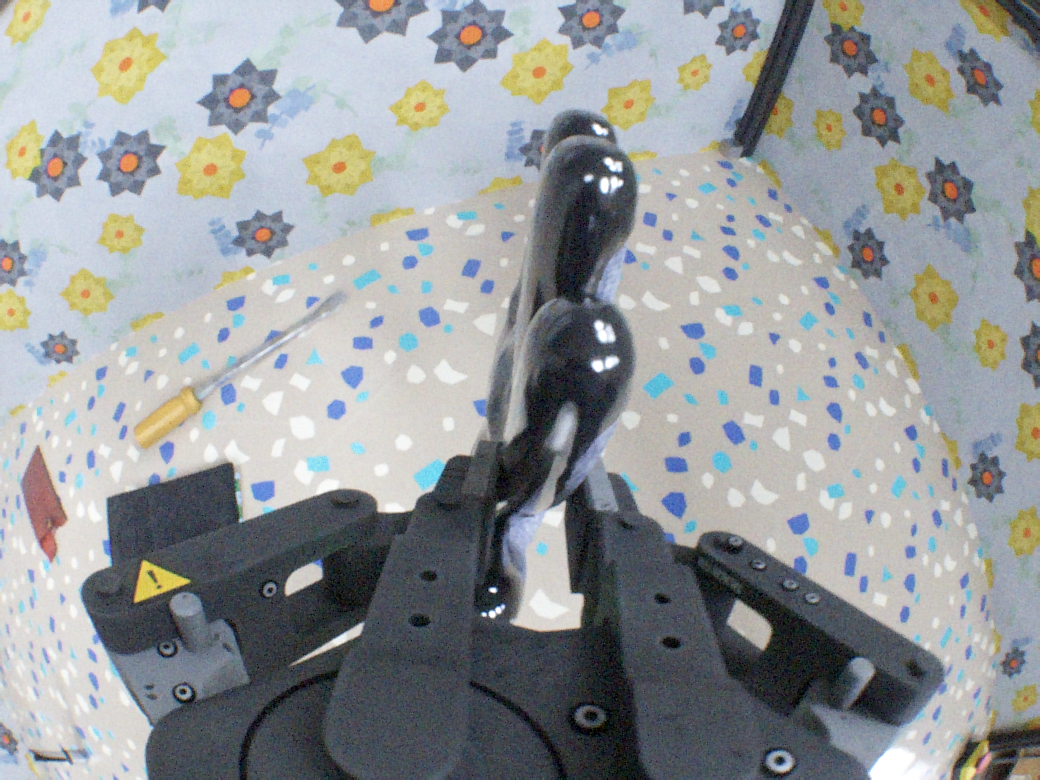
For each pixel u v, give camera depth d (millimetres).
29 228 263
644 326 531
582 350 62
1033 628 241
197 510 407
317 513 77
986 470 405
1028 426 315
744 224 615
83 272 375
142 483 423
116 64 208
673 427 482
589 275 82
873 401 506
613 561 67
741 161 682
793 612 61
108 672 315
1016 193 241
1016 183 233
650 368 509
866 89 404
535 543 429
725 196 637
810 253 603
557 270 83
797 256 597
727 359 518
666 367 510
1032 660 209
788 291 568
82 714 265
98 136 260
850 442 481
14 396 409
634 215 78
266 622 62
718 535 83
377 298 532
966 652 348
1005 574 351
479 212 593
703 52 490
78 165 266
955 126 294
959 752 253
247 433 458
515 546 152
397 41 364
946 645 361
